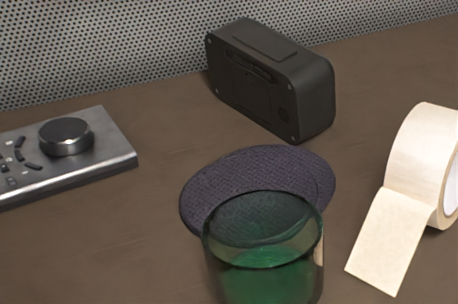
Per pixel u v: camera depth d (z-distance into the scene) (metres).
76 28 0.765
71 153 0.678
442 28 0.872
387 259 0.568
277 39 0.704
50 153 0.678
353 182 0.667
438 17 0.892
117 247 0.613
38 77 0.780
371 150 0.702
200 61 0.835
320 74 0.676
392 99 0.765
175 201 0.654
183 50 0.820
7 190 0.643
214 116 0.751
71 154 0.678
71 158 0.675
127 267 0.595
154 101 0.773
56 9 0.748
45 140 0.672
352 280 0.577
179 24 0.802
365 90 0.779
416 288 0.570
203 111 0.758
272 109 0.705
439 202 0.568
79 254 0.608
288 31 0.855
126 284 0.582
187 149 0.710
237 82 0.729
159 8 0.784
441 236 0.612
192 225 0.613
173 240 0.617
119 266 0.596
